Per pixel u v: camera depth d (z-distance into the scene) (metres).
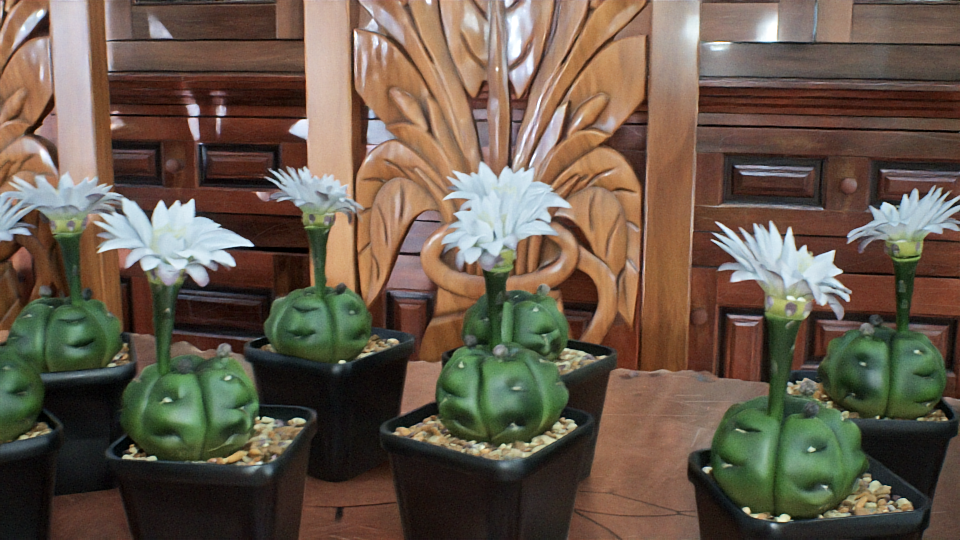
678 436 0.707
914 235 0.531
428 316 1.843
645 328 1.280
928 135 1.620
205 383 0.476
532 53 1.249
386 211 1.319
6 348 0.514
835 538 0.408
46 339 0.583
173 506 0.467
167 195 1.892
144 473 0.461
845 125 1.646
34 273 1.986
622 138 1.714
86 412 0.597
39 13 1.369
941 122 1.617
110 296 1.426
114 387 0.598
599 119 1.258
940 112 1.608
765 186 1.682
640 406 0.766
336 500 0.606
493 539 0.479
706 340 1.751
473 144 1.285
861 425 0.516
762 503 0.421
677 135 1.230
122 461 0.461
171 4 1.978
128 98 1.870
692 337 1.755
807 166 1.673
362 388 0.622
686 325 1.271
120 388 0.601
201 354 0.888
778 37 1.757
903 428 0.514
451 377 0.498
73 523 0.572
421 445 0.485
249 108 1.836
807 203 1.686
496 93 1.266
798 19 1.743
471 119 1.283
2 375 0.490
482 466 0.467
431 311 1.840
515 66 1.261
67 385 0.586
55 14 1.351
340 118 1.300
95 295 1.415
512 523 0.476
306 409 0.528
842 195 1.662
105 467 0.611
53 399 0.588
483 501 0.475
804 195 1.680
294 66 1.950
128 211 0.482
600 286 1.287
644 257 1.265
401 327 1.845
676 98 1.223
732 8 1.766
